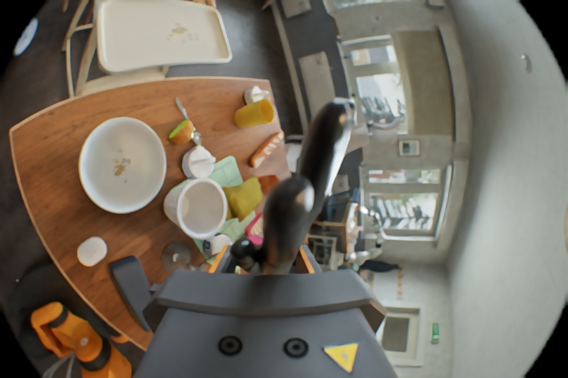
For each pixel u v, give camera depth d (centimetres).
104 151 19.7
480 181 143.9
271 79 194.3
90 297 15.5
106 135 18.9
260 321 5.4
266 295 6.5
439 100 154.9
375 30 152.6
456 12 68.3
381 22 142.0
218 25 38.9
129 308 20.7
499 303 61.8
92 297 15.8
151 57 25.3
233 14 126.7
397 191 258.4
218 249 39.2
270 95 64.5
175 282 6.5
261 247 11.5
